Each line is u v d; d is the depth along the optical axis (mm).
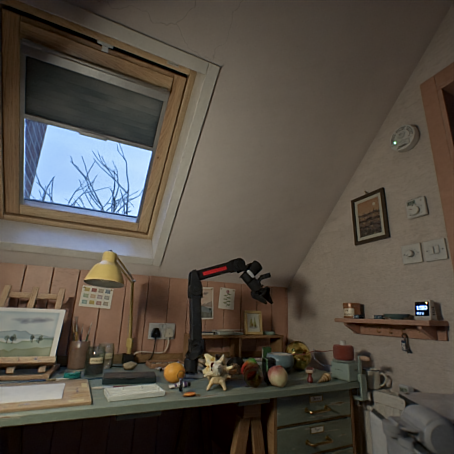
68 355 1383
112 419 1424
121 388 956
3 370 1207
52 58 1151
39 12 1052
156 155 1488
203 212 1529
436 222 1208
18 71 1144
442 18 1297
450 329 1102
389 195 1431
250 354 1806
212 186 1458
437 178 1216
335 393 1195
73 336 1347
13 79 1154
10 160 1313
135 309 1591
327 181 1641
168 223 1497
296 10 1122
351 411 1211
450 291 1122
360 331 1452
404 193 1359
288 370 1363
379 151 1523
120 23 997
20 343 1147
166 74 1295
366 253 1507
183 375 1112
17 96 1188
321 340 1704
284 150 1455
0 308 1194
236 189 1506
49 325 1224
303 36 1182
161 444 1494
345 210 1684
